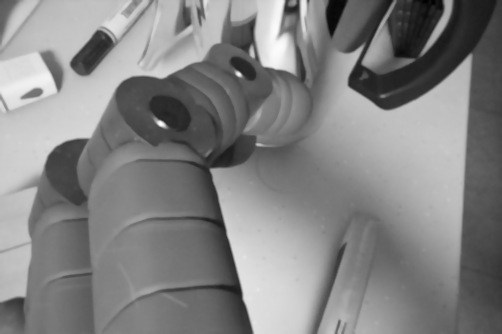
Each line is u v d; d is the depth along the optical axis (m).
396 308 0.350
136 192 0.069
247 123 0.114
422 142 0.431
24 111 0.414
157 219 0.068
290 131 0.125
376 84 0.367
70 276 0.085
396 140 0.430
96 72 0.443
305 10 0.238
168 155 0.076
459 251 0.379
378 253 0.371
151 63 0.364
